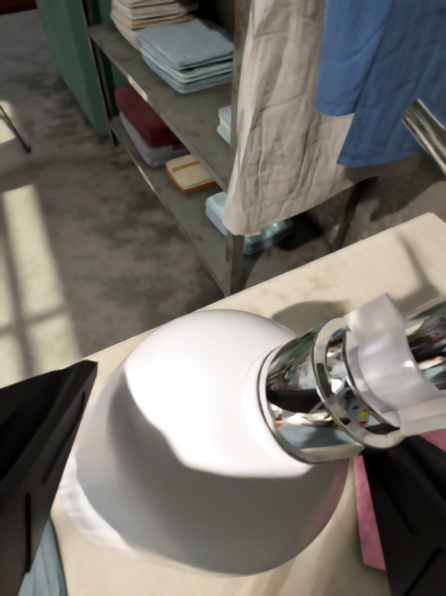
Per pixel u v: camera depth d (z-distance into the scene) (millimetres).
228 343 111
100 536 143
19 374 1156
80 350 1206
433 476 94
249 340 114
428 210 902
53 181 1725
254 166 597
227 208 687
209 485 93
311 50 496
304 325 315
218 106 1088
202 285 1362
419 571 80
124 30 1342
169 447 96
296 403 84
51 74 2385
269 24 446
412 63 358
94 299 1326
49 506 86
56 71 2410
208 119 1045
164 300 1323
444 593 73
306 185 696
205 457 94
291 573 215
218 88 1154
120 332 1246
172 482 95
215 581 213
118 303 1315
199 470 94
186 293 1341
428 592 78
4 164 1806
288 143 588
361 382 77
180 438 96
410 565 83
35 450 73
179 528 96
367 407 75
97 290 1350
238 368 106
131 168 1781
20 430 84
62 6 1529
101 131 1922
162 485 96
